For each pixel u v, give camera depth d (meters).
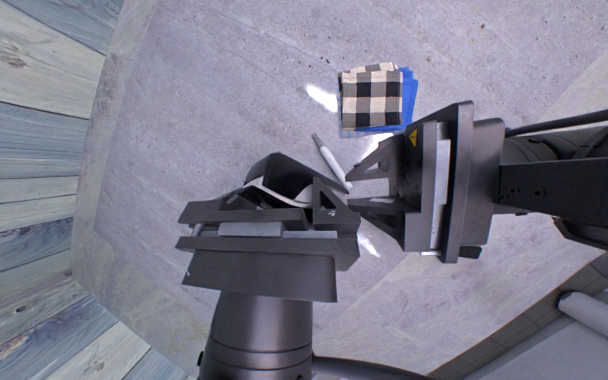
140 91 0.320
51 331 0.410
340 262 0.076
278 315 0.060
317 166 0.297
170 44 0.288
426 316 0.331
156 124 0.331
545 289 0.275
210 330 0.063
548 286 0.273
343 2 0.231
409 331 0.347
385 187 0.286
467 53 0.219
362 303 0.349
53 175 0.355
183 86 0.303
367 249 0.317
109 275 0.488
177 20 0.275
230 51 0.275
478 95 0.229
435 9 0.213
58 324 0.430
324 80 0.263
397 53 0.236
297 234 0.076
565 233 0.087
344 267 0.092
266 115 0.291
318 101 0.272
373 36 0.236
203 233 0.089
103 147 0.372
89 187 0.413
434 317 0.329
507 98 0.222
